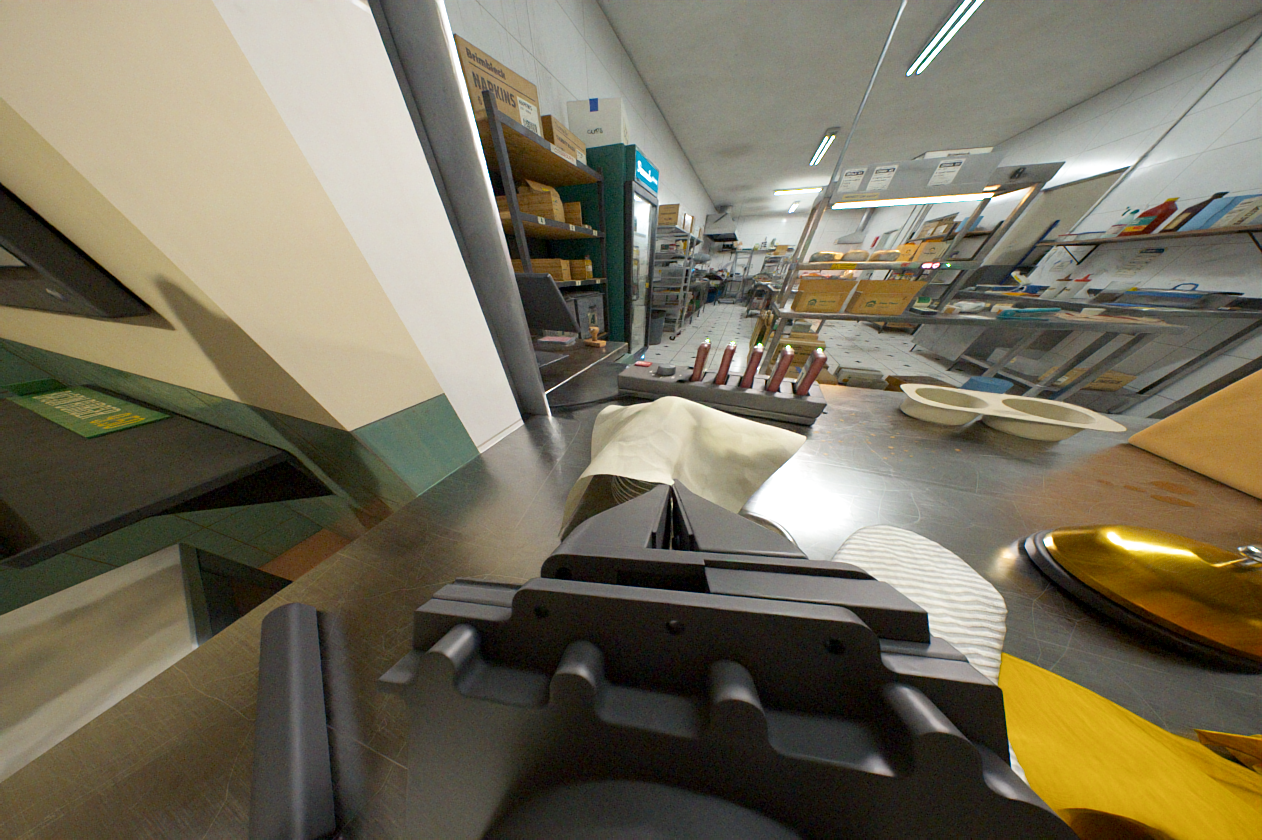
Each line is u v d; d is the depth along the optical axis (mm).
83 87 89
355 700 123
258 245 128
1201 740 107
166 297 135
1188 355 1704
